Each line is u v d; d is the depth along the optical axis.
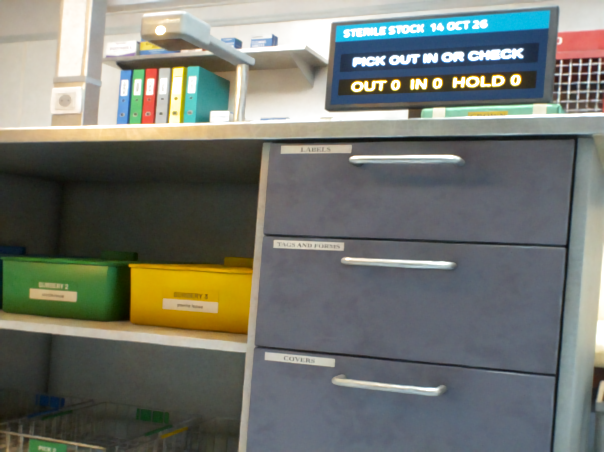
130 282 1.344
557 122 0.908
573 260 0.925
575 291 0.923
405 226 0.984
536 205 0.924
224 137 1.073
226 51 1.623
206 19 3.623
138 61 3.448
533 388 0.919
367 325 0.999
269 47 3.164
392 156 0.955
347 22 1.639
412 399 0.974
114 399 1.873
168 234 1.829
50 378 1.947
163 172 1.603
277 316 1.047
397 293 0.985
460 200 0.959
